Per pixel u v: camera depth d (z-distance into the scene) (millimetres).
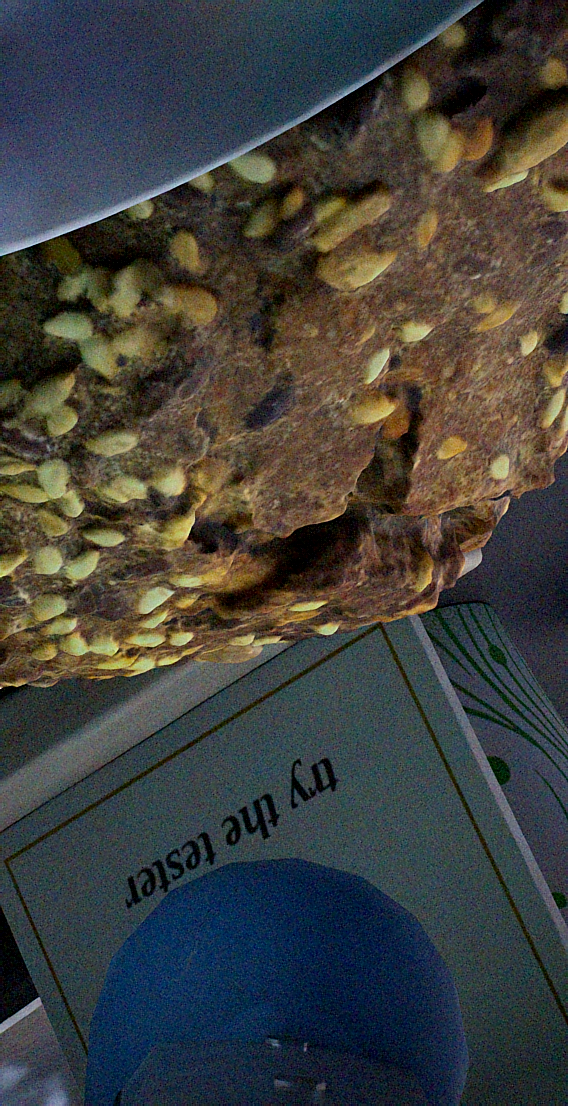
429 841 445
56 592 285
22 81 230
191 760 467
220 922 147
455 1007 149
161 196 257
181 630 298
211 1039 144
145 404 266
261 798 460
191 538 282
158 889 471
